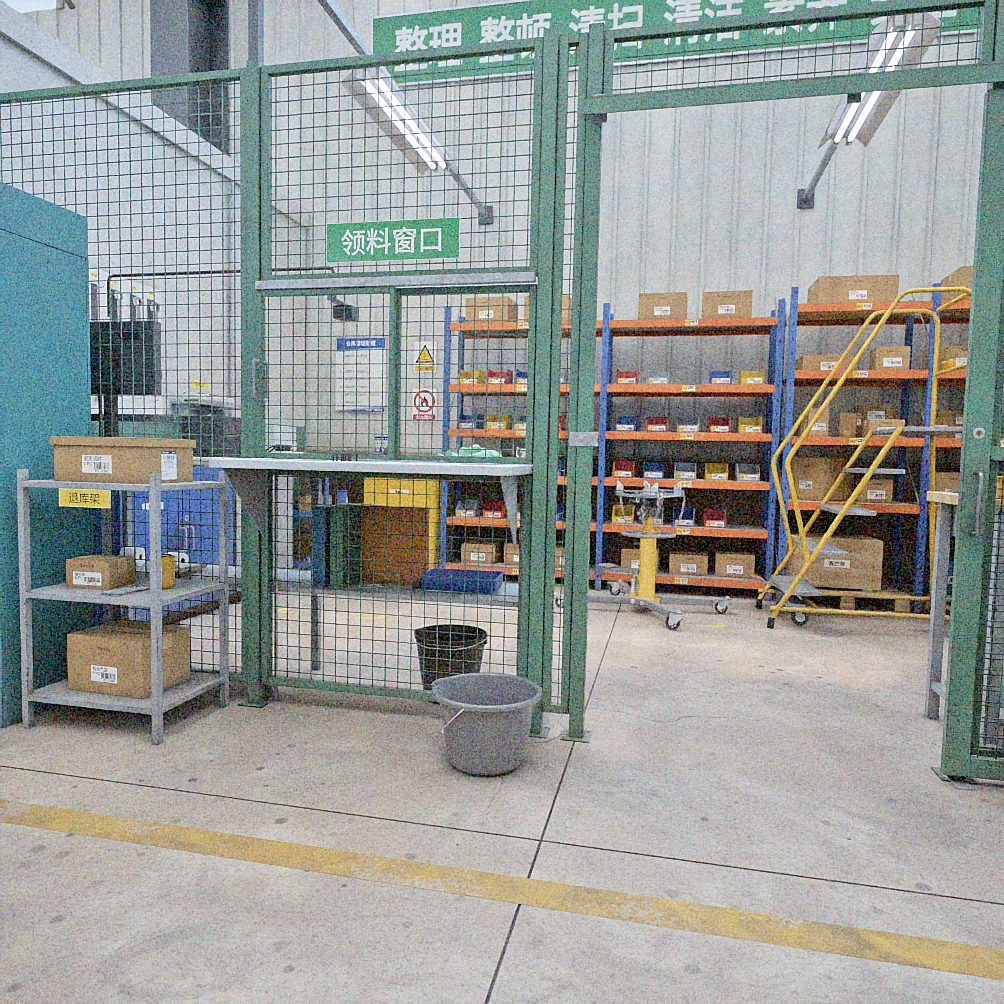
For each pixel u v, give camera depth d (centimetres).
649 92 230.0
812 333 548.7
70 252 273.6
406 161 609.2
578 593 251.9
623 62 563.5
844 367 495.9
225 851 178.6
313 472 271.9
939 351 483.3
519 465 243.5
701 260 561.4
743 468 541.9
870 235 536.0
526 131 586.0
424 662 287.2
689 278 565.6
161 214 454.2
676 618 418.3
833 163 537.1
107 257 412.5
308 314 636.9
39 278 260.6
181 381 478.6
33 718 254.9
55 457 251.5
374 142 612.7
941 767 227.2
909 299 533.0
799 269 548.0
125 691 252.3
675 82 559.0
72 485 242.9
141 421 288.4
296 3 621.7
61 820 191.7
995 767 222.0
